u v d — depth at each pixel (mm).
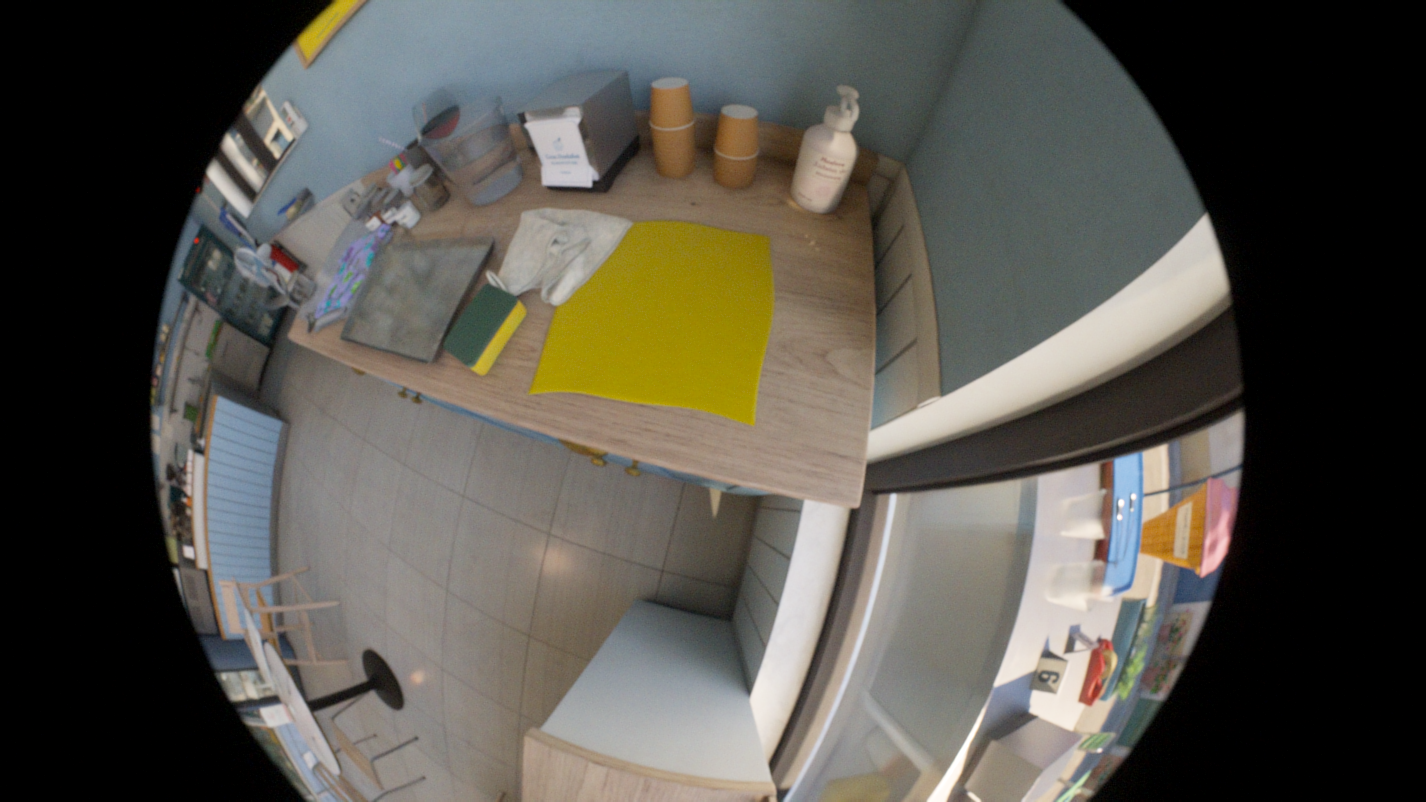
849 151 286
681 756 307
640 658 603
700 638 794
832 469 304
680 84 273
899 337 364
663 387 325
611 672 511
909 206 342
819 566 587
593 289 357
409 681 901
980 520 401
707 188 401
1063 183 88
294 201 363
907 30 152
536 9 183
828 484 301
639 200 396
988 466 271
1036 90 68
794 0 168
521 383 330
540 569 1102
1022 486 322
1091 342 107
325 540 1068
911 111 269
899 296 375
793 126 370
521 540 1130
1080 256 92
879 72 233
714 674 597
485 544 1121
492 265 375
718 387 324
